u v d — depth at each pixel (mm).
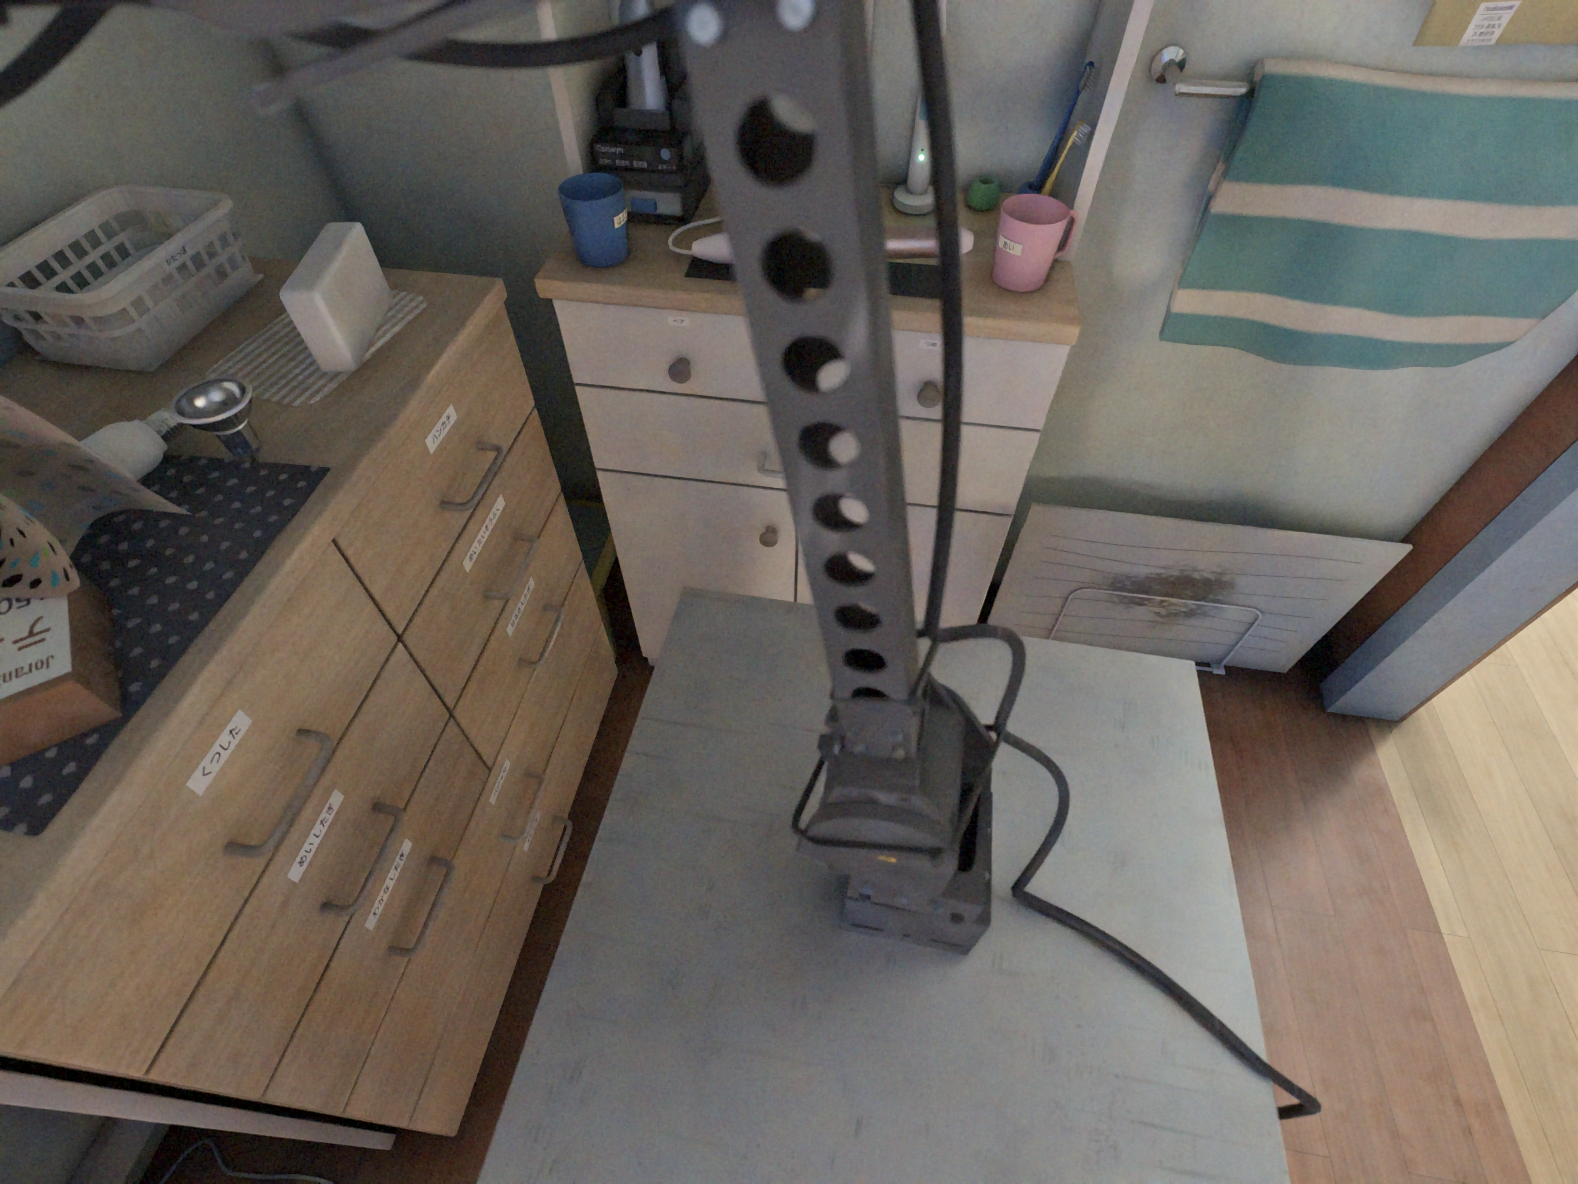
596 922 497
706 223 980
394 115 1126
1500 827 1424
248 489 675
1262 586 1430
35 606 532
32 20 787
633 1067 447
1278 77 837
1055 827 476
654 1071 445
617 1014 464
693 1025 460
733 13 144
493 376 924
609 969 480
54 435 535
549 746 1254
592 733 1465
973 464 1048
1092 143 842
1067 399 1313
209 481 682
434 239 1273
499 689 1047
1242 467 1362
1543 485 1139
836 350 229
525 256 1270
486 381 909
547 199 1187
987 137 1021
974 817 449
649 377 1023
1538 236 902
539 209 1202
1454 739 1539
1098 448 1381
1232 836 1414
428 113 1115
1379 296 974
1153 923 496
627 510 1239
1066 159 968
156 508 637
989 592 1724
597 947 488
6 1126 902
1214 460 1360
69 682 493
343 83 1102
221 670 570
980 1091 439
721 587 1357
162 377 781
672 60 945
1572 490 1088
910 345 922
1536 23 812
